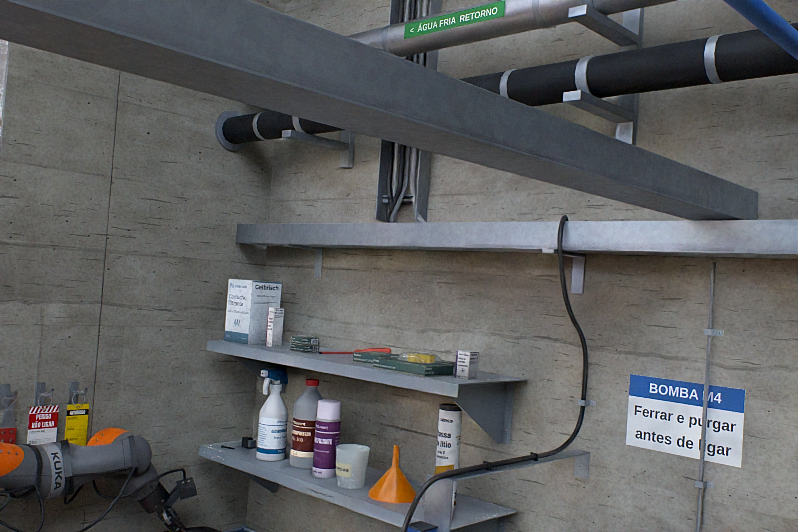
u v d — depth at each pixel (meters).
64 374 2.134
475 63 2.052
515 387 1.899
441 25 1.856
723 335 1.570
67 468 1.939
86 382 2.179
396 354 2.004
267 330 2.289
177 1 0.612
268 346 2.278
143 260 2.291
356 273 2.305
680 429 1.614
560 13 1.650
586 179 1.117
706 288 1.599
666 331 1.651
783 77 1.525
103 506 2.226
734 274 1.563
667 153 1.676
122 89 2.228
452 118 0.855
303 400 2.146
